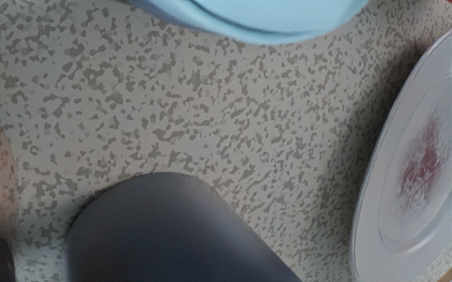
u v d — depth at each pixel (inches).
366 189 6.20
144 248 4.42
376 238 6.57
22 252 6.17
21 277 6.19
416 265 6.85
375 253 6.57
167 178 5.99
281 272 3.63
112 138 6.24
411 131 6.89
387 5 6.85
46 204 6.17
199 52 6.34
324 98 6.73
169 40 6.27
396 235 7.09
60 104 6.11
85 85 6.15
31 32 6.01
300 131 6.70
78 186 6.22
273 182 6.69
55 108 6.11
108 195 5.96
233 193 6.59
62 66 6.09
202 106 6.40
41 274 6.23
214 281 3.50
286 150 6.68
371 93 6.91
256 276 3.49
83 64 6.13
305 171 6.78
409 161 6.95
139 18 6.19
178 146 6.39
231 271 3.61
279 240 6.81
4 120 6.02
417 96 6.40
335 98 6.77
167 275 3.81
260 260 3.83
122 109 6.24
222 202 5.52
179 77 6.32
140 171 6.33
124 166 6.29
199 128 6.42
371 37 6.83
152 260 4.15
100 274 4.45
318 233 6.95
